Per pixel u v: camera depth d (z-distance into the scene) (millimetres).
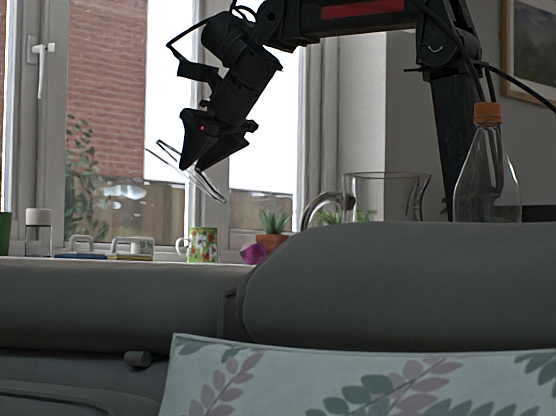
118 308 1548
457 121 1818
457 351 1283
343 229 1445
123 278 1576
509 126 4979
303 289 1376
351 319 1338
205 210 3905
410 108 4449
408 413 1017
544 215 4594
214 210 3936
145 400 1416
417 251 1344
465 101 1817
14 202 3380
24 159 3395
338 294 1350
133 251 3564
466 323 1267
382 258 1352
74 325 1583
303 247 1437
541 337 1225
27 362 1642
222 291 1492
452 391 1015
